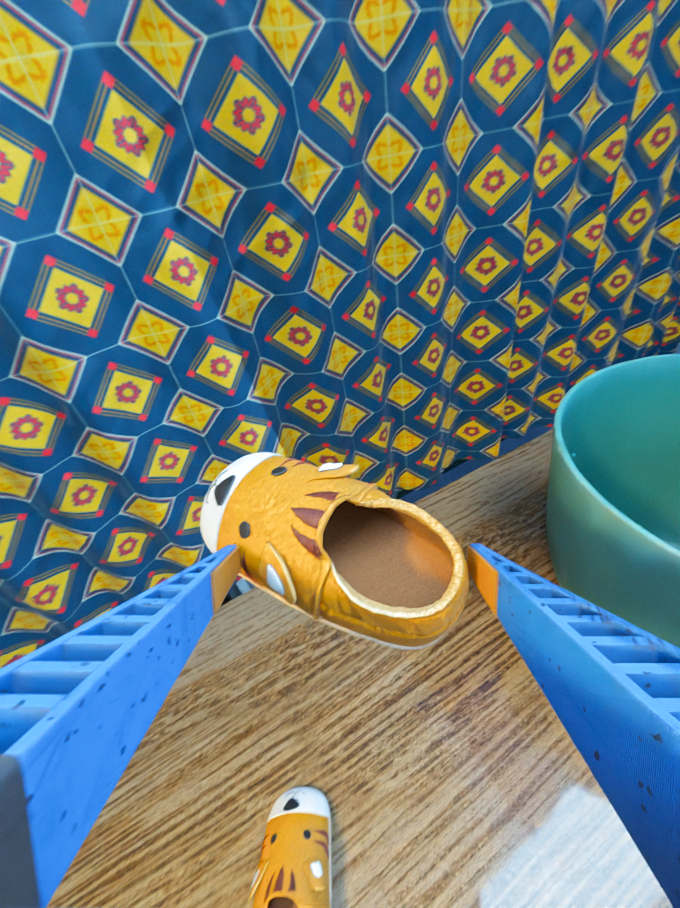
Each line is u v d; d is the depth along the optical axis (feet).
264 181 1.007
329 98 0.987
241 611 1.700
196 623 0.371
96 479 1.272
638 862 0.990
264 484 0.528
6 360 0.996
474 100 1.215
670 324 2.507
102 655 0.270
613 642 0.262
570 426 1.352
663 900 0.939
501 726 1.247
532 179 1.355
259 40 0.858
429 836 1.083
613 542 0.926
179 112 0.896
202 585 0.387
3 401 1.024
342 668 1.456
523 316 1.818
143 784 1.276
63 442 1.165
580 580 1.141
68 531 1.297
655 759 0.194
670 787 0.185
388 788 1.174
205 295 1.074
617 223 1.736
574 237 1.672
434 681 1.375
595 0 1.176
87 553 1.381
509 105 1.224
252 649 1.563
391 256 1.343
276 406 1.439
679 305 2.425
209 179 1.001
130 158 0.855
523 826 1.070
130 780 1.290
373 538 0.584
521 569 0.401
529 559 1.677
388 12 0.972
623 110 1.392
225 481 0.562
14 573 1.227
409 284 1.397
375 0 0.961
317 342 1.303
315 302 1.236
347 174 1.093
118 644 0.269
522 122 1.248
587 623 0.291
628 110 1.394
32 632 1.465
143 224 0.936
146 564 1.533
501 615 0.394
